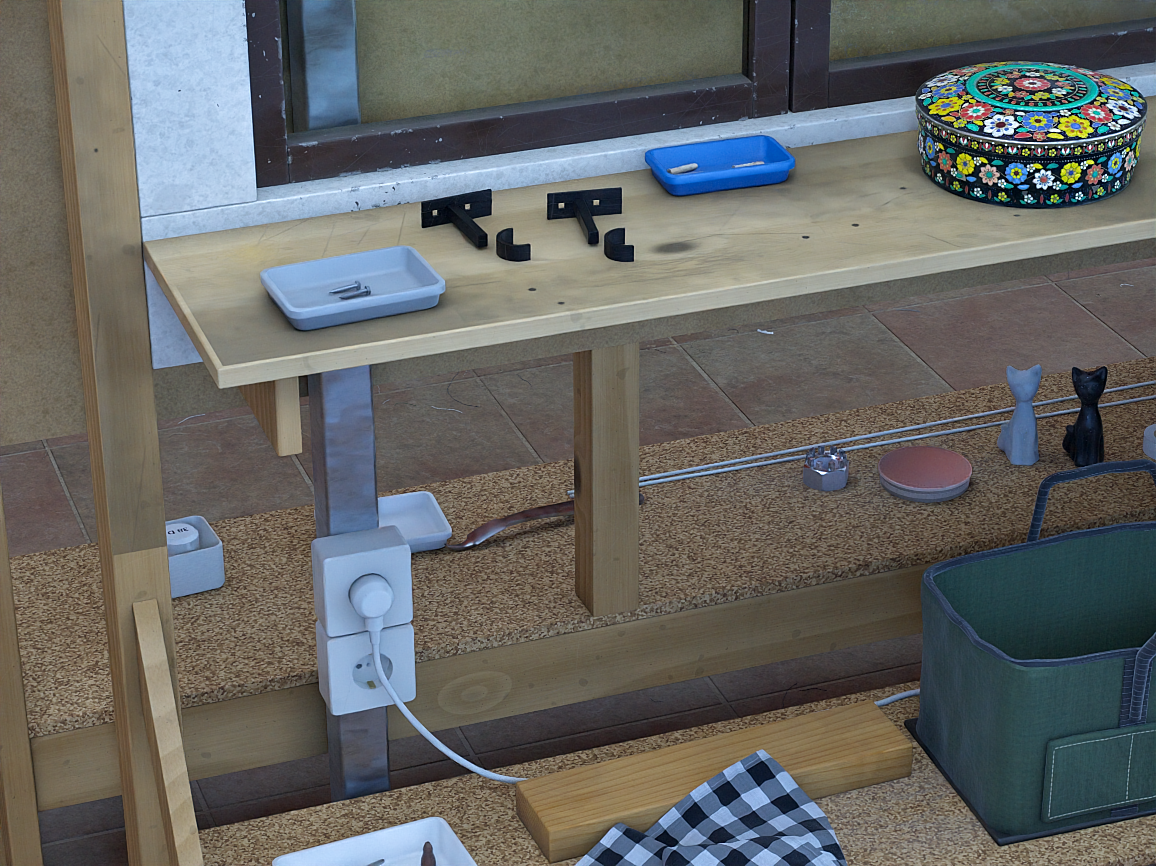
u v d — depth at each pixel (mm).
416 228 2419
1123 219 2425
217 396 2646
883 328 4220
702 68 2675
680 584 2961
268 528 3073
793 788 2735
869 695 2946
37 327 2555
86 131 2340
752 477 3168
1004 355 4133
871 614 3029
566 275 2330
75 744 2760
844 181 2505
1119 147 2444
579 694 2942
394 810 2769
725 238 2395
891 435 3255
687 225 2420
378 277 2322
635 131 2549
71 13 2293
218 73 2360
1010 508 3101
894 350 4150
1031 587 2860
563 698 2937
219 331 2240
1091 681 2659
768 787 2732
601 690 2950
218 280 2326
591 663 2931
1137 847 2706
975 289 4338
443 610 2918
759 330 4210
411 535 3051
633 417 2815
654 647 2950
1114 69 2693
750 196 2476
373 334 2233
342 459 2646
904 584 3028
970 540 3039
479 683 2893
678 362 4120
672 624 2945
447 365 2717
